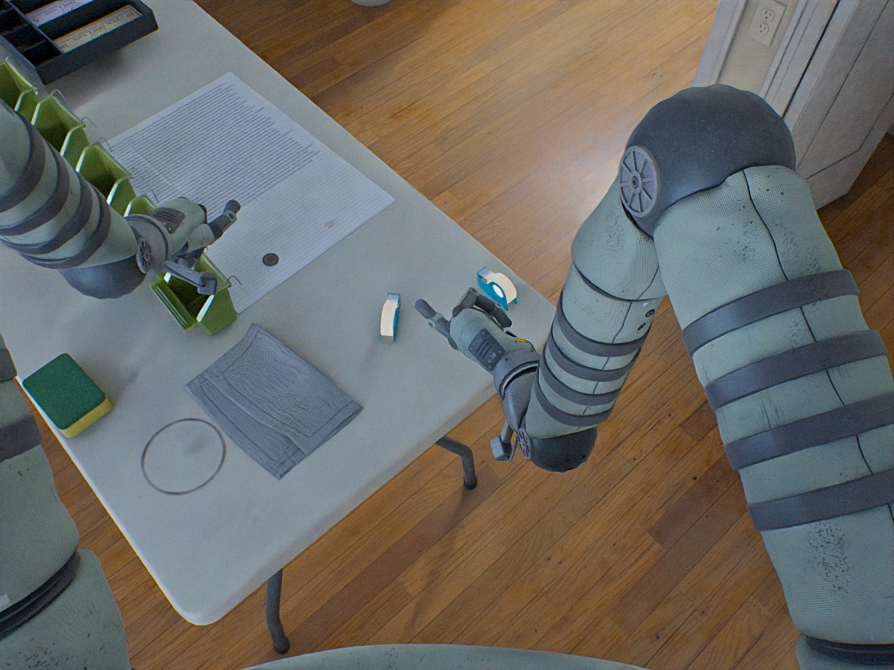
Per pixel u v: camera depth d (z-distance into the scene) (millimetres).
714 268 432
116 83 1313
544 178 2209
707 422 1790
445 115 2350
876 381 405
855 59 1577
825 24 1480
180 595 854
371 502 1684
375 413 975
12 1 1323
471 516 1667
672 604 1568
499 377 832
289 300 1070
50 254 611
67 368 973
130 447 950
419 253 1115
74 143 1141
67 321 1050
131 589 1583
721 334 430
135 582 1590
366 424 967
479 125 2327
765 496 421
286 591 1581
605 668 613
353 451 947
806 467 398
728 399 431
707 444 1760
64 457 1740
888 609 374
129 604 1567
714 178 438
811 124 1686
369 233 1135
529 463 1734
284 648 1493
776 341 412
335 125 1259
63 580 380
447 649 621
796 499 402
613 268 543
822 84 1570
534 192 2179
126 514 903
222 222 916
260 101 1289
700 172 440
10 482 360
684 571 1604
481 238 2088
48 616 360
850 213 2138
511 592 1580
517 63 2482
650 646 1525
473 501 1685
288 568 1606
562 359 654
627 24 2591
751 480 428
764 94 2062
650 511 1674
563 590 1583
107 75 1324
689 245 445
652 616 1556
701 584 1590
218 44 1370
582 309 606
